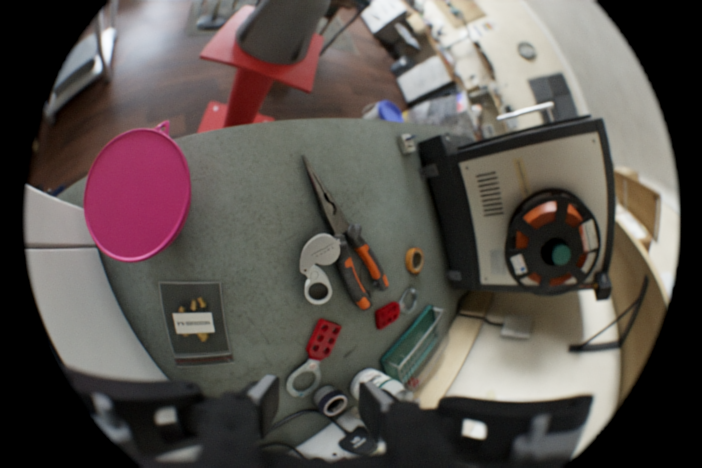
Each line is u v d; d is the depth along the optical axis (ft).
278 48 1.167
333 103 4.809
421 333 1.257
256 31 0.976
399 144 1.294
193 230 0.513
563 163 0.684
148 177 0.232
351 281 0.822
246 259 0.622
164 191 0.256
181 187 0.279
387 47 7.540
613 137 1.793
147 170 0.230
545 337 0.917
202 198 0.541
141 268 0.372
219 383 0.452
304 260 0.683
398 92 7.206
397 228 1.172
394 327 1.076
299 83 1.471
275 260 0.691
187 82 2.403
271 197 0.707
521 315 1.267
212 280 0.534
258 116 3.427
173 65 2.098
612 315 0.456
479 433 0.528
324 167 0.878
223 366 0.485
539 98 4.501
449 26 5.622
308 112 4.272
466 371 1.098
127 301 0.311
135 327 0.307
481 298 1.779
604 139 0.391
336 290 0.848
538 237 0.771
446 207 1.413
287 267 0.718
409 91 7.035
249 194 0.653
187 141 0.504
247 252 0.628
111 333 0.175
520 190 0.962
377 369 0.954
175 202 0.270
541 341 0.914
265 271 0.661
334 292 0.840
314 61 1.598
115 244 0.177
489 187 1.120
